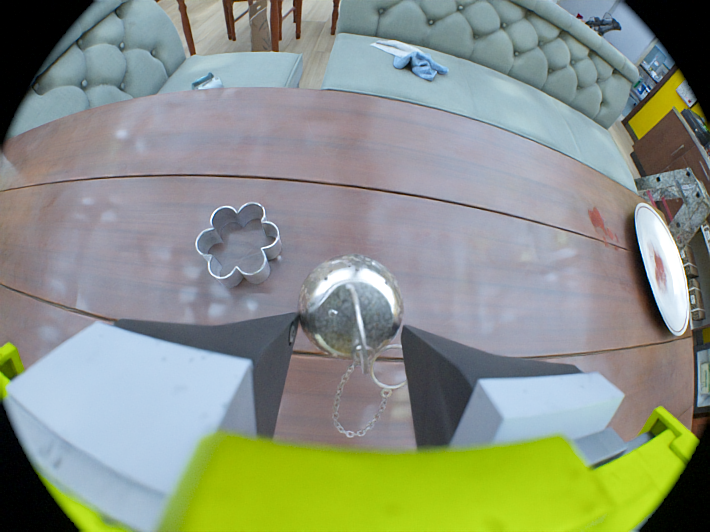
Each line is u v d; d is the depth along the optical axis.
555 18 0.734
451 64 0.994
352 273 0.096
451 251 0.259
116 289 0.198
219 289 0.216
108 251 0.207
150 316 0.197
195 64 0.795
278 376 0.071
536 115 0.941
